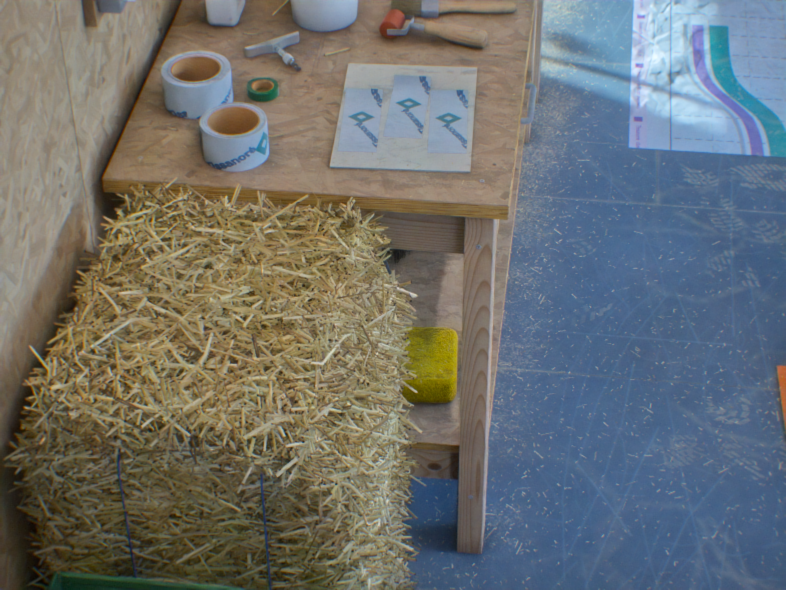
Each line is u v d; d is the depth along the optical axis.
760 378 3.341
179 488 2.151
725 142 3.986
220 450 2.113
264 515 2.192
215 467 2.160
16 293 2.213
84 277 2.517
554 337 3.443
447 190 2.485
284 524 2.227
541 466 3.156
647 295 3.546
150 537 2.250
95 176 2.537
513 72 2.739
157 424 2.096
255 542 2.259
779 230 3.718
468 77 2.720
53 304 2.376
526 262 3.637
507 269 3.299
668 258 3.643
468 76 2.723
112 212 2.645
